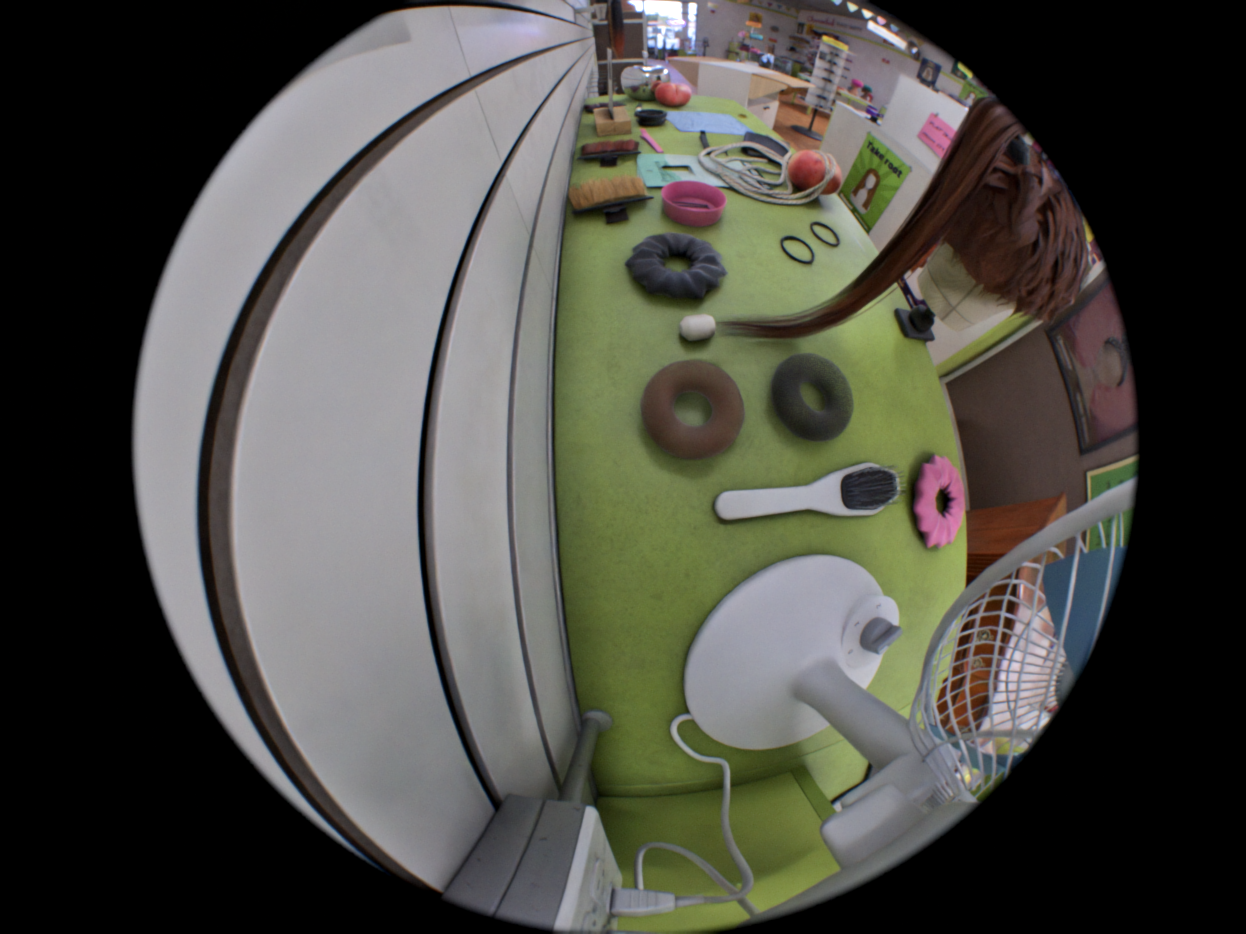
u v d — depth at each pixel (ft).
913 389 0.867
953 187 0.230
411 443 0.280
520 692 0.403
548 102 0.669
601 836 0.171
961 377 3.039
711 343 0.917
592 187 1.068
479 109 0.281
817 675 0.507
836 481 0.770
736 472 0.823
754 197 1.100
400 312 0.252
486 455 0.464
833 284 0.980
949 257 0.506
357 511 0.190
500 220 0.489
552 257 0.933
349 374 0.188
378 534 0.212
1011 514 1.451
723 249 1.019
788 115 7.434
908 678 0.602
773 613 0.658
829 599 0.650
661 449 0.844
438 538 0.308
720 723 0.591
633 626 0.734
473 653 0.315
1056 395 1.101
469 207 0.361
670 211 1.015
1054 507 0.789
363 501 0.200
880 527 0.762
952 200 0.258
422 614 0.245
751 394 0.875
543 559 0.677
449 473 0.353
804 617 0.635
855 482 0.743
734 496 0.773
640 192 1.038
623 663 0.707
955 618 0.219
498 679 0.352
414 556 0.258
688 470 0.829
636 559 0.778
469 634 0.321
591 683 0.692
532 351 0.730
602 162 1.201
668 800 0.524
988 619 0.954
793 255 0.999
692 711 0.621
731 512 0.764
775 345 0.912
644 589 0.758
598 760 0.612
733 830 0.324
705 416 0.863
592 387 0.893
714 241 1.031
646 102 1.585
